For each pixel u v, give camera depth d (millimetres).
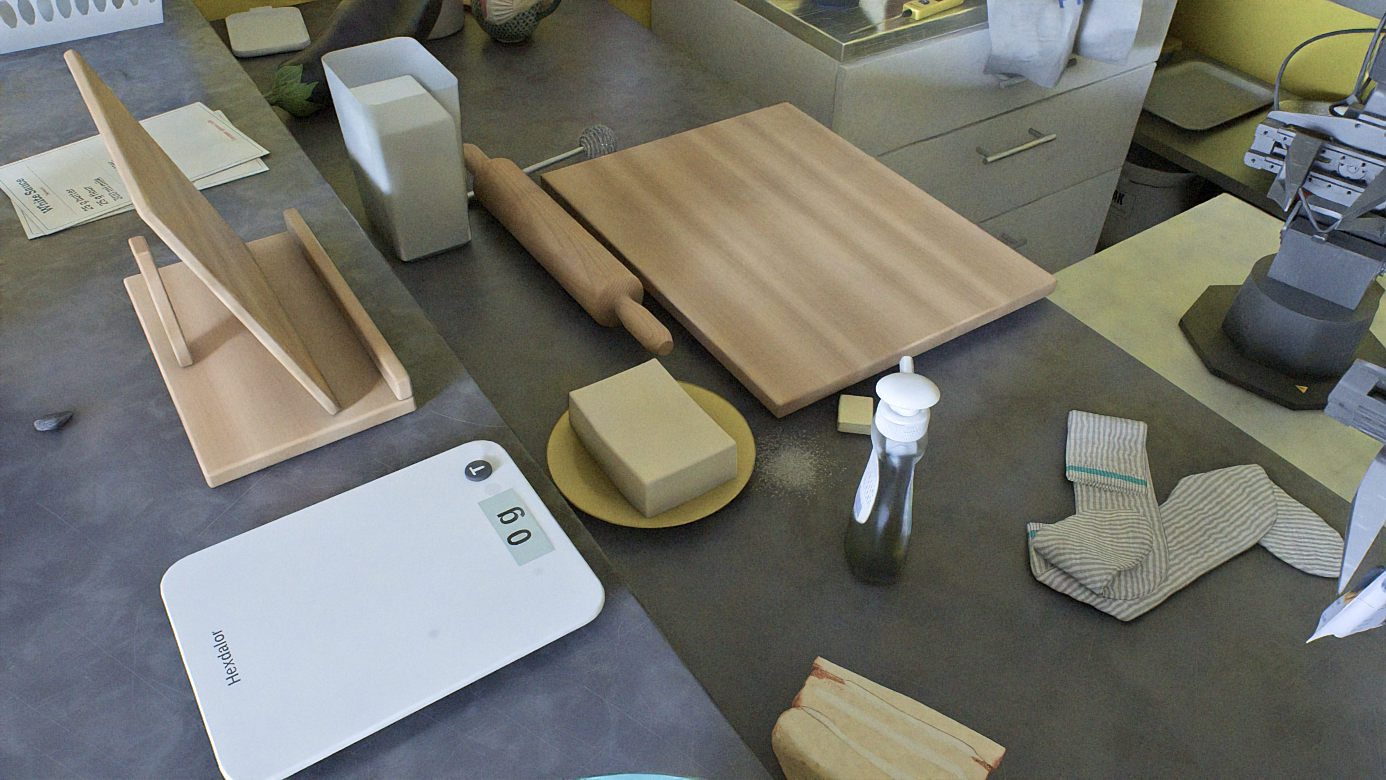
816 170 1153
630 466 780
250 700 552
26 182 964
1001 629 737
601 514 787
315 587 608
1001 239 1988
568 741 558
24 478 691
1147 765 662
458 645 580
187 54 1180
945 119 1688
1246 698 700
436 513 652
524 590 609
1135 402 921
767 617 741
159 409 744
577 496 801
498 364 941
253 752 530
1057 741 673
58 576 632
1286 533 803
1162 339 1143
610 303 957
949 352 967
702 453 790
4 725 558
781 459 859
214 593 603
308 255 844
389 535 638
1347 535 583
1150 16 1842
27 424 729
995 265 1023
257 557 623
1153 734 678
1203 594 764
